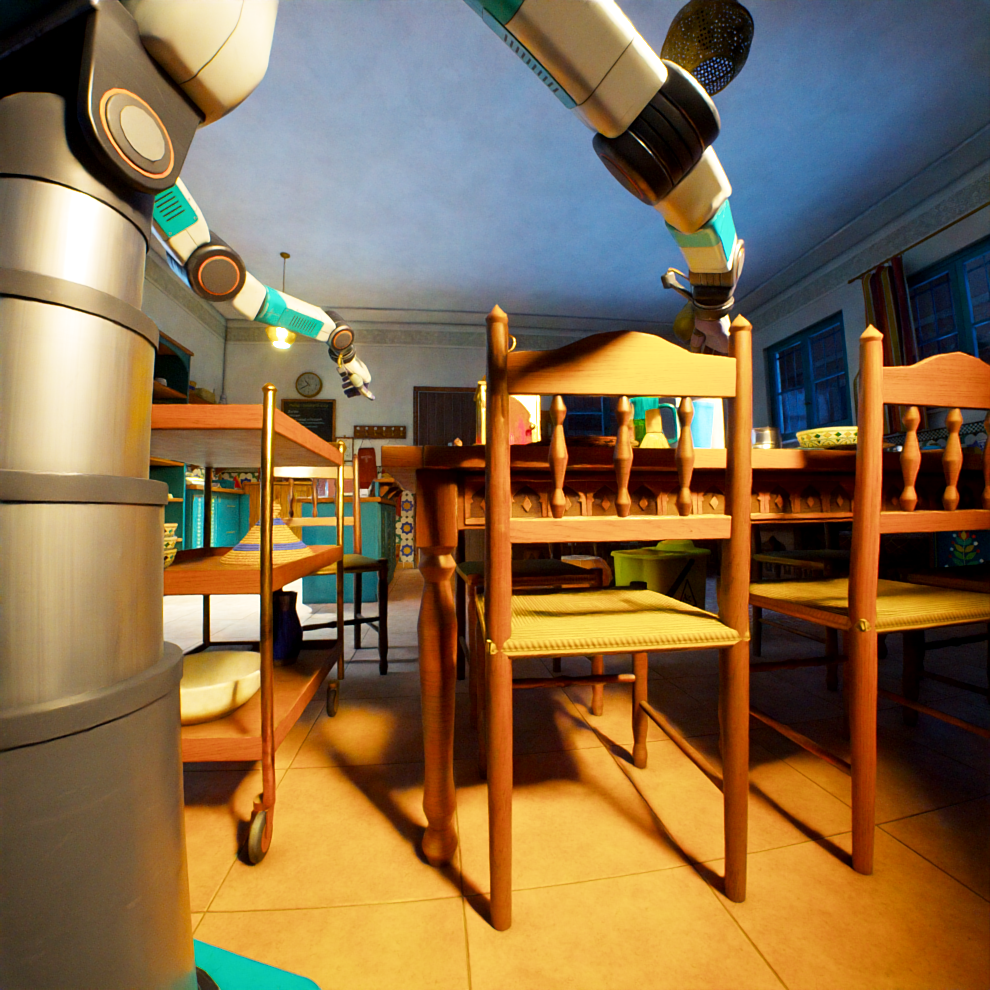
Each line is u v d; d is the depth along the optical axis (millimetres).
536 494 774
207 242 636
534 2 324
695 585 2023
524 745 1113
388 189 2954
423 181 2887
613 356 618
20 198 222
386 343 5026
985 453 698
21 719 192
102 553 234
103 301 243
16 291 212
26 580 205
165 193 553
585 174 2828
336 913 613
